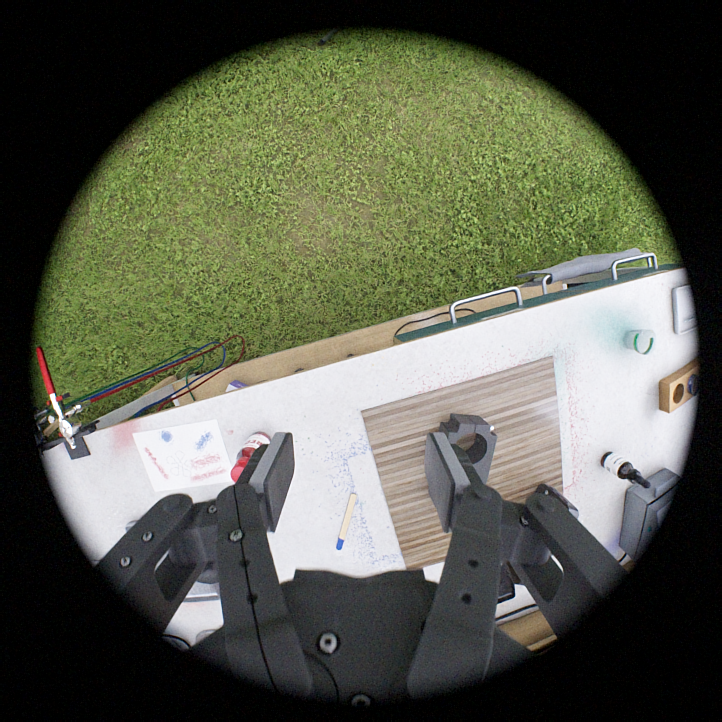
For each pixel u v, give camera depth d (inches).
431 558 19.50
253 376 38.55
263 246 42.74
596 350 17.34
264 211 41.75
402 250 43.30
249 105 38.39
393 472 17.95
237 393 16.51
